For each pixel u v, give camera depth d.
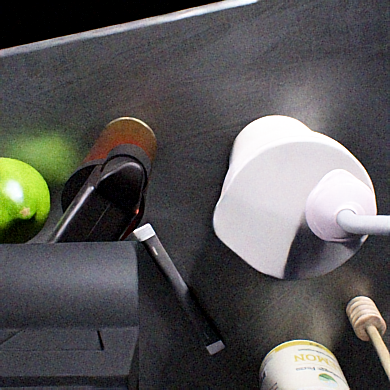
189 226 0.381
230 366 0.419
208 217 0.378
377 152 0.362
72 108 0.354
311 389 0.352
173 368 0.420
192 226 0.381
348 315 0.394
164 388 0.426
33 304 0.069
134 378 0.063
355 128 0.357
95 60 0.344
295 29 0.337
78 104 0.353
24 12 1.157
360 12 0.334
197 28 0.337
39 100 0.352
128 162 0.227
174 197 0.373
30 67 0.345
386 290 0.396
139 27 0.337
